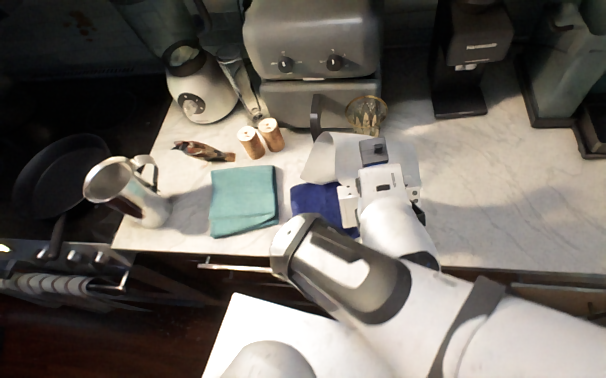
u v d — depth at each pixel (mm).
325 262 326
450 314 225
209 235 737
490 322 204
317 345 659
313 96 698
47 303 1216
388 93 866
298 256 372
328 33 575
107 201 646
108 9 938
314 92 698
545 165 694
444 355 211
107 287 898
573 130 709
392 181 482
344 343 652
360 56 602
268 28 593
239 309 720
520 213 652
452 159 737
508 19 612
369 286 262
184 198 805
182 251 734
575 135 701
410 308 242
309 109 748
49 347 1614
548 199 657
